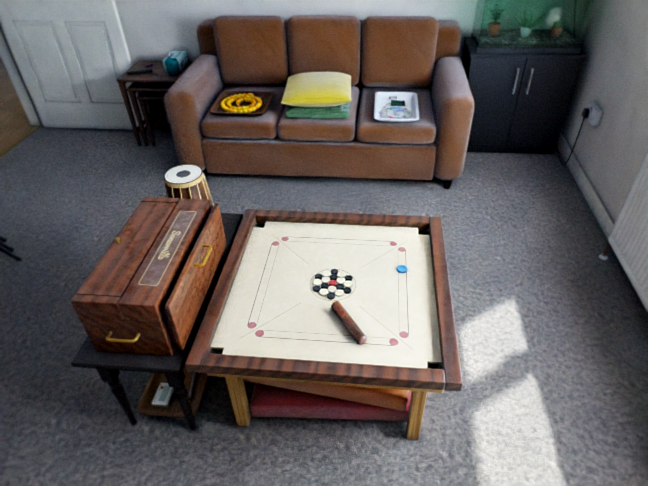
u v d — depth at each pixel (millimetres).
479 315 2263
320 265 1889
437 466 1722
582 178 3025
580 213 2858
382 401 1727
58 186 3227
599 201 2784
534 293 2365
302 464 1738
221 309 1693
